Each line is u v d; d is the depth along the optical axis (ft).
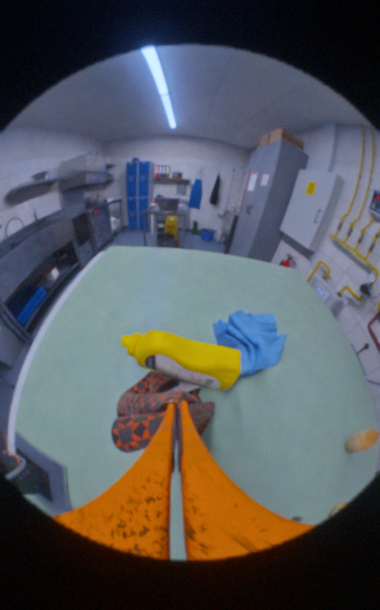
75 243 4.929
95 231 6.294
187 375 0.577
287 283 1.747
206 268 1.647
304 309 1.367
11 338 1.989
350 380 0.672
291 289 1.645
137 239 9.322
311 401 0.616
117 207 9.718
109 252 1.700
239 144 5.882
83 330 0.831
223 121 3.337
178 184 8.660
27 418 0.259
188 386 0.644
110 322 0.928
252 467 0.364
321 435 0.405
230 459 0.414
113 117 2.363
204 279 1.470
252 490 0.248
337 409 0.511
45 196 3.202
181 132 5.312
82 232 5.997
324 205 2.279
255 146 5.398
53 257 5.052
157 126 4.323
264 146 3.171
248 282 1.564
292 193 3.502
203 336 0.963
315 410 0.559
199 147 6.571
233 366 0.513
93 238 6.389
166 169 7.321
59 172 3.257
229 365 0.514
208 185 8.910
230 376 0.518
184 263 1.665
